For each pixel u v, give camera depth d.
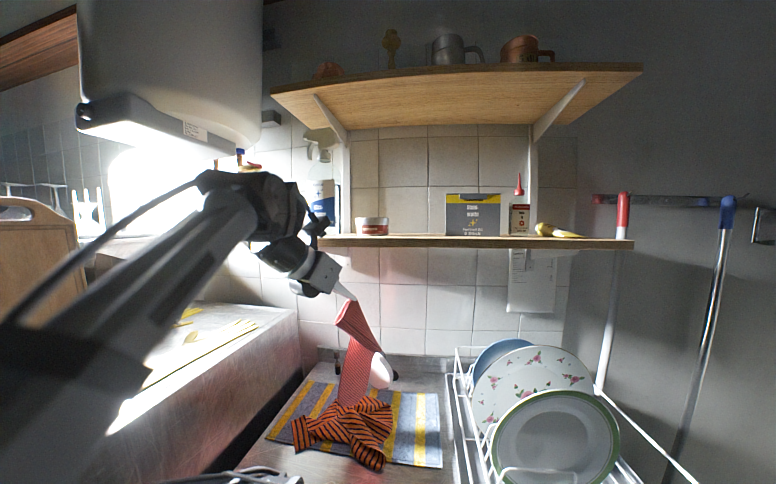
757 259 0.524
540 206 0.602
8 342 0.070
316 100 0.449
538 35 0.550
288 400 0.559
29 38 0.663
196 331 0.496
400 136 0.637
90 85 0.331
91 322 0.088
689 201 0.535
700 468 0.615
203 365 0.373
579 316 0.626
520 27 0.555
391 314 0.704
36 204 0.325
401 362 0.703
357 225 0.509
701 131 0.513
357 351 0.466
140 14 0.327
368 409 0.515
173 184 0.777
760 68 0.468
